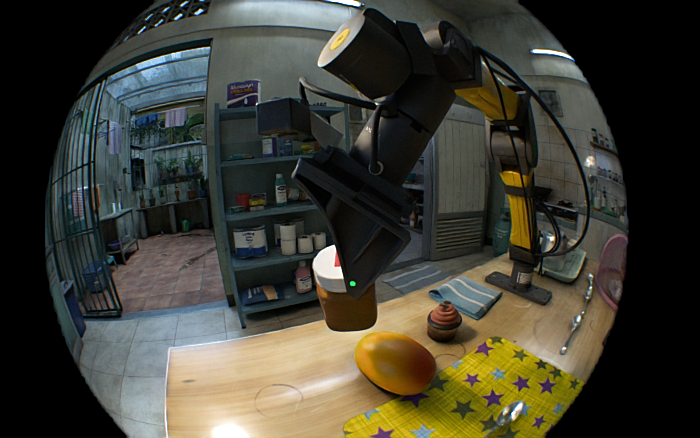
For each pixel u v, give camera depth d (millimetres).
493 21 1846
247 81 1372
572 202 1760
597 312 295
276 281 2012
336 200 192
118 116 2844
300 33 1600
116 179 3131
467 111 2316
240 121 1622
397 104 188
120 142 2685
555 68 1365
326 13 1619
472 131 2397
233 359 363
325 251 269
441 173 2426
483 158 2504
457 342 380
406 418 245
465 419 219
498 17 1717
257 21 1424
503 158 350
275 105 171
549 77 1540
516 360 295
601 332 219
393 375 266
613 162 970
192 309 1793
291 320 1730
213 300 1970
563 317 351
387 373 272
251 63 1529
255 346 401
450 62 172
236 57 1465
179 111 3302
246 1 1307
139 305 1741
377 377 280
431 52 170
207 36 1301
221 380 311
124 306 1671
